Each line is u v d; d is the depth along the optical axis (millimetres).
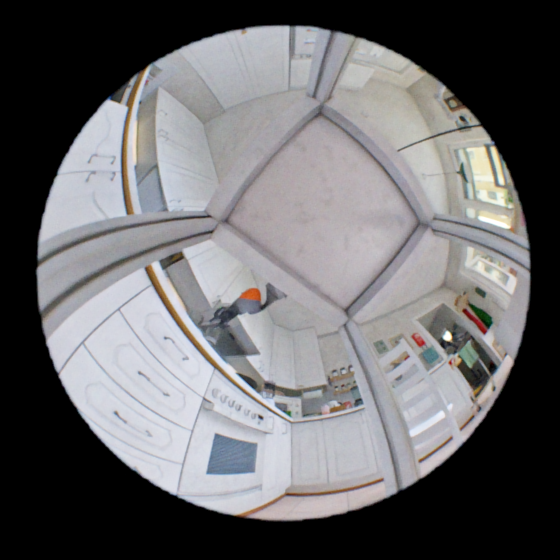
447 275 1974
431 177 1303
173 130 613
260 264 250
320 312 288
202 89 512
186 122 769
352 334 262
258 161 184
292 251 279
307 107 137
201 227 176
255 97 1007
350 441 551
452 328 1757
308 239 269
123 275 72
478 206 681
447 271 1957
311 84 92
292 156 209
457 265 1609
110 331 144
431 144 985
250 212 251
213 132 1259
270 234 267
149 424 104
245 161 183
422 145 1068
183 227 134
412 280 2086
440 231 188
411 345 1533
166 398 206
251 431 424
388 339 1881
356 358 216
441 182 1284
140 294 265
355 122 143
